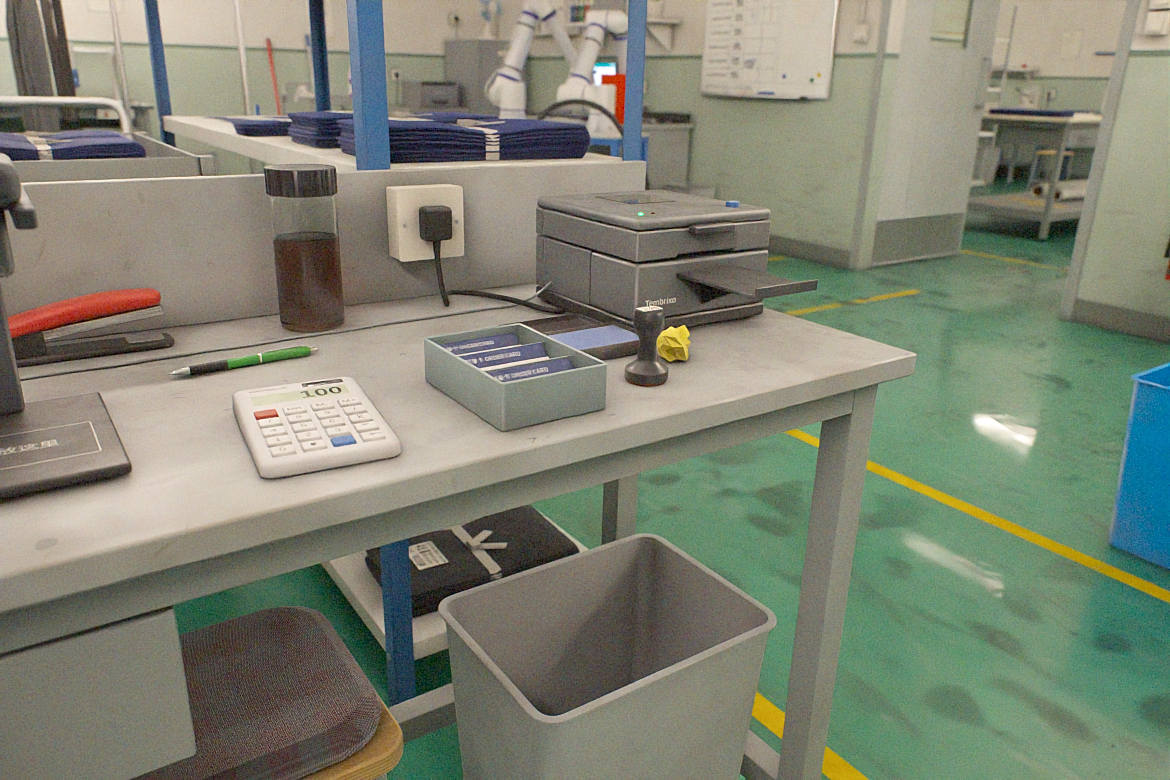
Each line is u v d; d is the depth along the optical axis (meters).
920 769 1.370
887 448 2.588
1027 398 3.041
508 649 1.117
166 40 6.466
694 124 5.988
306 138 1.480
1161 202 3.697
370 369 0.834
